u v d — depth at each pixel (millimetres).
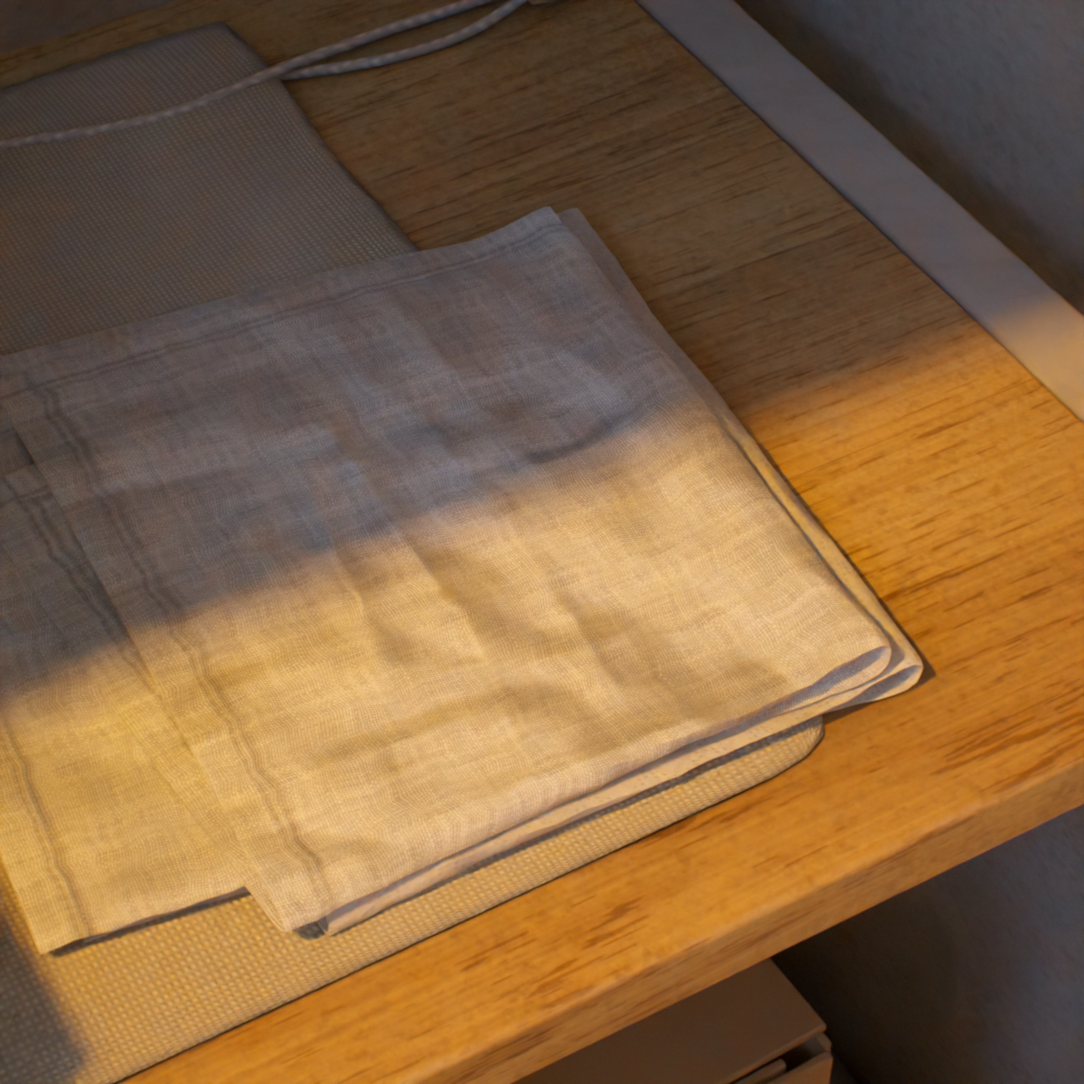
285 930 516
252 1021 516
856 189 704
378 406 622
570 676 563
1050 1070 893
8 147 698
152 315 657
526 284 656
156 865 531
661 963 528
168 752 551
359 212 688
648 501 601
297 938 527
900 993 973
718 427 609
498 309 649
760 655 564
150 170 695
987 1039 925
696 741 556
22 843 536
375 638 571
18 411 623
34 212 683
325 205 689
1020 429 637
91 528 593
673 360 639
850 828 551
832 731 569
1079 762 566
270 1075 507
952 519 615
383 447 612
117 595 579
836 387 646
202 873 529
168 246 676
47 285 665
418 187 699
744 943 540
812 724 569
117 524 594
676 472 604
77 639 573
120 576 583
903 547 608
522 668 565
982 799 557
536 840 545
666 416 613
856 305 668
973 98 734
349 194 693
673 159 709
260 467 607
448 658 567
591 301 649
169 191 690
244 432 615
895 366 652
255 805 538
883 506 618
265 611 576
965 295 674
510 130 717
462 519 596
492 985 522
